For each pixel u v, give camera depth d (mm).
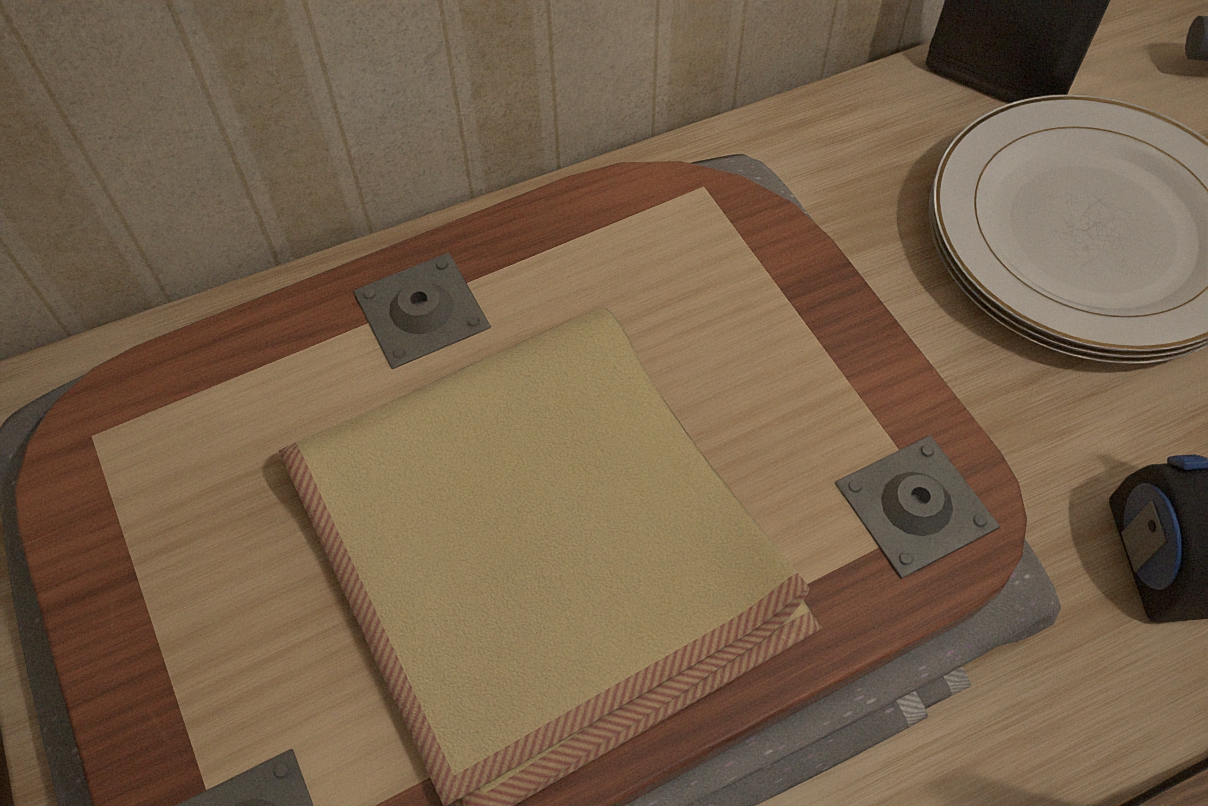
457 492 536
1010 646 566
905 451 553
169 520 539
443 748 473
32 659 546
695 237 624
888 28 793
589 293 605
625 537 524
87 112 578
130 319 673
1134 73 771
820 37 770
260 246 705
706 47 731
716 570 513
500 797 465
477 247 622
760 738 509
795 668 500
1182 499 535
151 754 483
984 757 538
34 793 534
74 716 492
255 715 491
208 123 615
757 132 746
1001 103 758
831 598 516
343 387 576
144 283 689
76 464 555
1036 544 594
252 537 534
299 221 702
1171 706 550
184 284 704
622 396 560
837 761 528
